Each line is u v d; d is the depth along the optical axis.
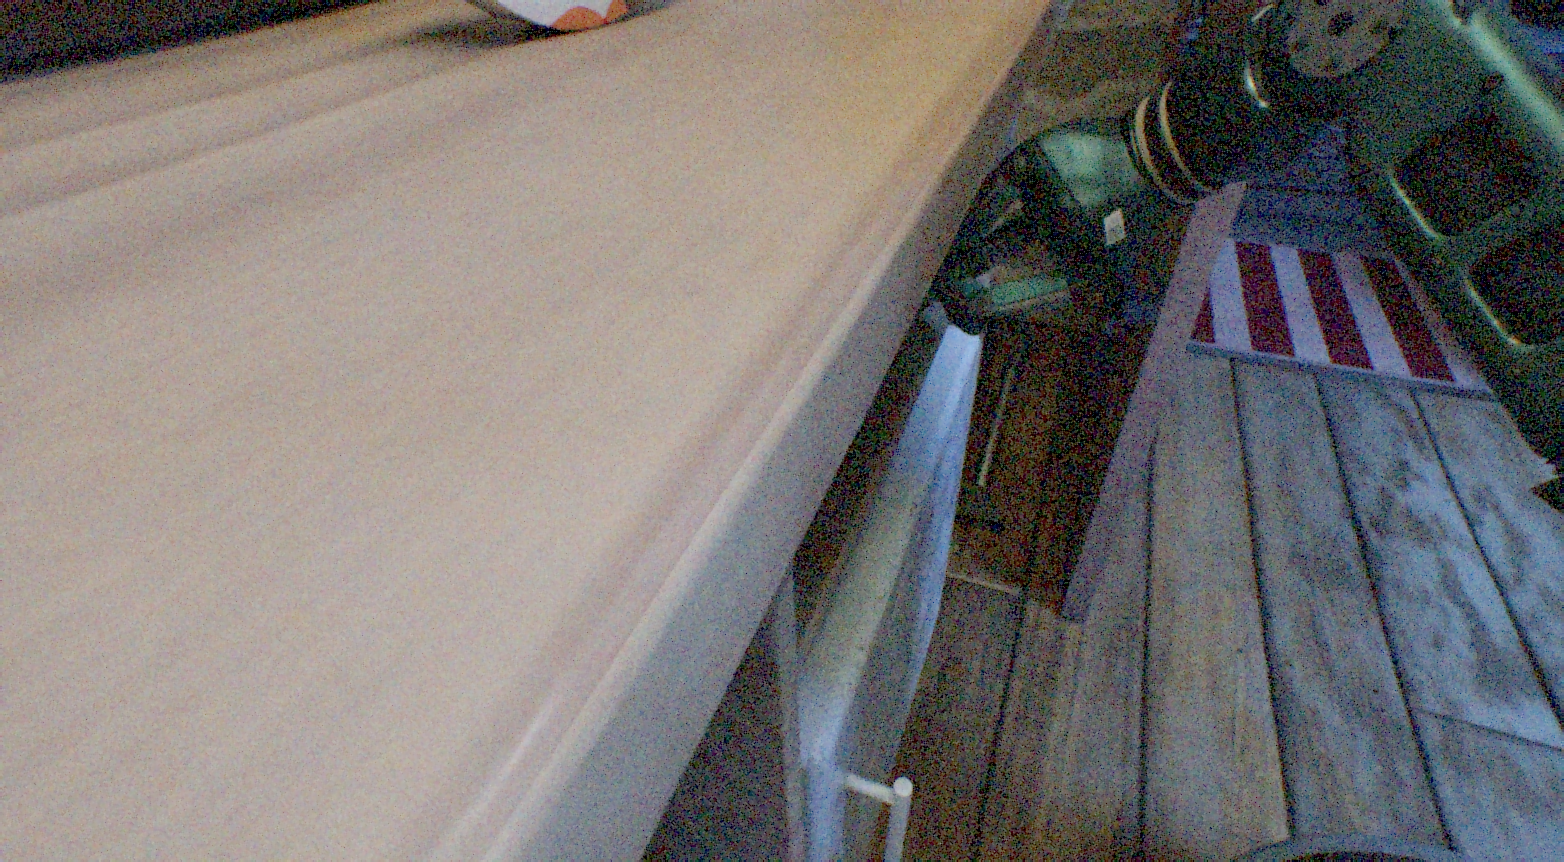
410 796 0.053
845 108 0.180
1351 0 0.282
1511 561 1.147
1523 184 0.260
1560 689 0.982
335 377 0.094
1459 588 1.109
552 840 0.057
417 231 0.129
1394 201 0.281
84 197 0.143
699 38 0.244
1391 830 0.849
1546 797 0.878
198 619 0.065
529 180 0.147
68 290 0.114
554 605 0.066
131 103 0.192
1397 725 0.945
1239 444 1.375
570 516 0.074
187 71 0.218
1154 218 0.376
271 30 0.263
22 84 0.206
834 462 0.116
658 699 0.070
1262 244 2.000
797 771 0.345
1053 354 1.617
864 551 0.518
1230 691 0.984
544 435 0.084
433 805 0.052
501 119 0.179
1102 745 0.930
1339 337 1.637
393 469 0.080
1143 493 1.278
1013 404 1.483
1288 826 0.857
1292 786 0.888
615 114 0.180
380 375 0.095
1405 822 0.856
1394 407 1.447
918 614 0.742
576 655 0.062
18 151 0.163
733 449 0.083
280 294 0.112
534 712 0.058
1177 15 1.275
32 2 0.206
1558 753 0.918
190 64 0.225
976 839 0.851
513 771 0.055
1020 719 0.959
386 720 0.057
